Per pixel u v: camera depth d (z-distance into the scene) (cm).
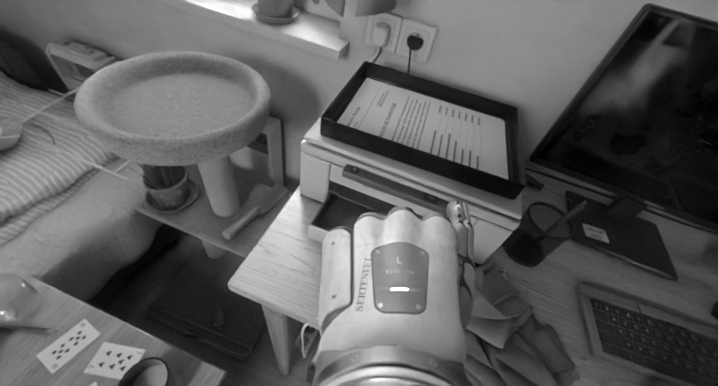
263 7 71.7
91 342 62.8
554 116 69.3
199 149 49.2
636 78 47.1
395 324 12.0
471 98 60.9
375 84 61.8
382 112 55.1
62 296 67.6
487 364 40.5
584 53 59.5
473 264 17.9
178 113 57.1
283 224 53.8
